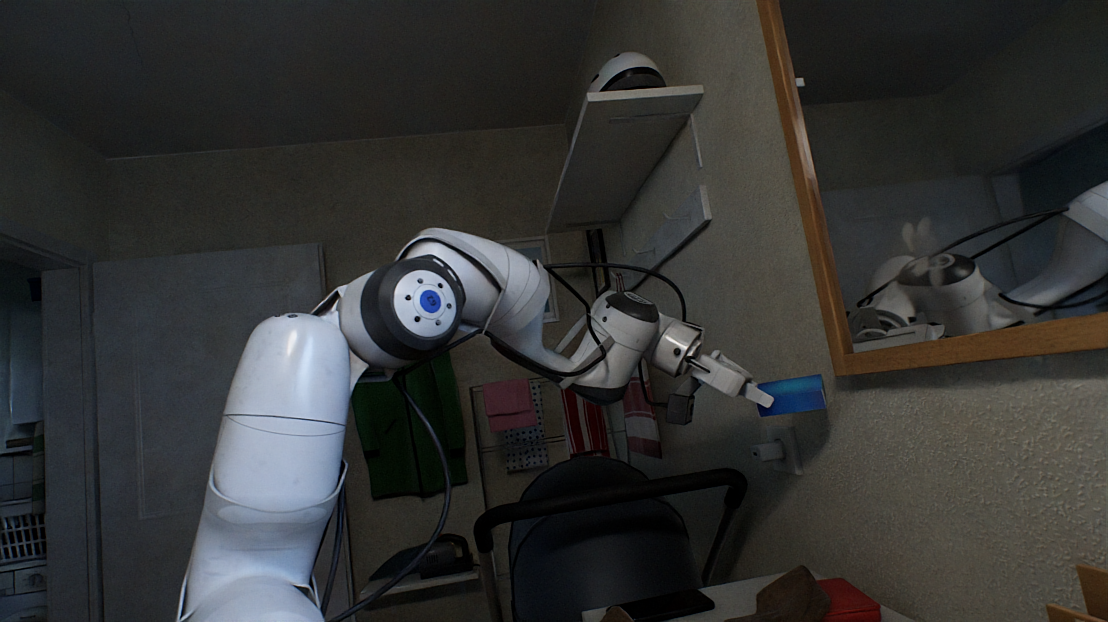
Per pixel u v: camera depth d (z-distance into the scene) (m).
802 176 0.837
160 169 2.437
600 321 0.859
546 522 1.158
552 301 2.536
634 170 1.526
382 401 2.266
